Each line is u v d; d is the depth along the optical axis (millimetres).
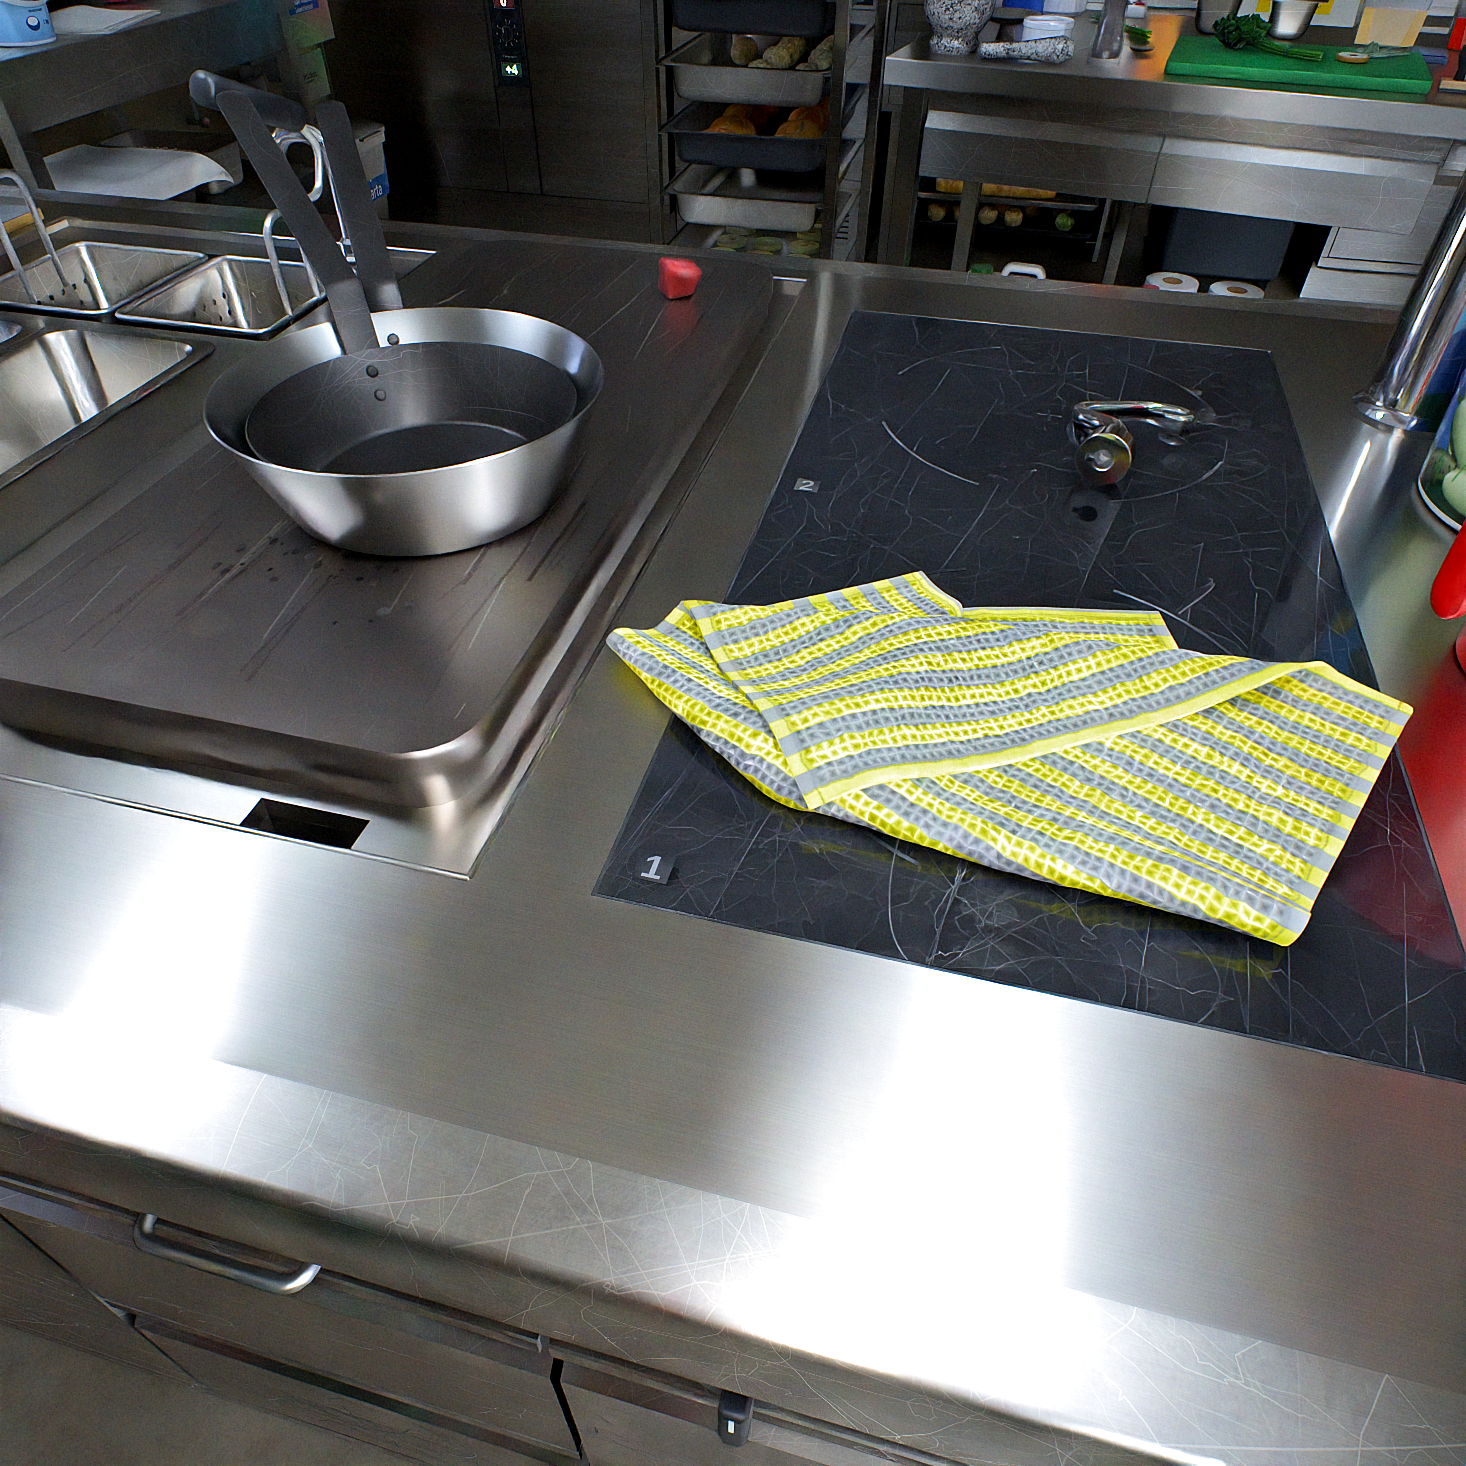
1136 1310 321
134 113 2834
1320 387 815
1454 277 690
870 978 410
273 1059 384
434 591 569
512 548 601
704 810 478
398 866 453
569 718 525
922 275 1000
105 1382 1088
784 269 1012
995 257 3692
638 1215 342
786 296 1002
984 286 979
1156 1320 319
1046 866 435
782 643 550
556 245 997
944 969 414
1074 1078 379
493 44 3349
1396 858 457
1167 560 633
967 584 613
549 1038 391
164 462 722
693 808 479
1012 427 763
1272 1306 322
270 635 539
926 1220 341
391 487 531
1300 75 1636
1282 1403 303
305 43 2915
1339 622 586
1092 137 1781
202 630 542
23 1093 374
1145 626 578
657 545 642
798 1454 569
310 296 1061
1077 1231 339
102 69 1980
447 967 414
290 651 529
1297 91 1608
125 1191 389
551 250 986
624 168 3502
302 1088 375
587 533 613
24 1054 385
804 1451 568
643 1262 331
